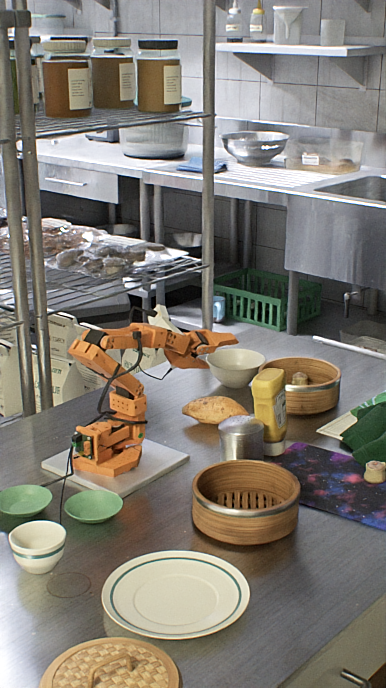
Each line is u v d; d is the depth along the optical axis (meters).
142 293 3.983
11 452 1.508
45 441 1.546
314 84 3.895
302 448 1.520
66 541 1.258
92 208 4.797
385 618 1.222
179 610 1.110
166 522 1.306
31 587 1.159
